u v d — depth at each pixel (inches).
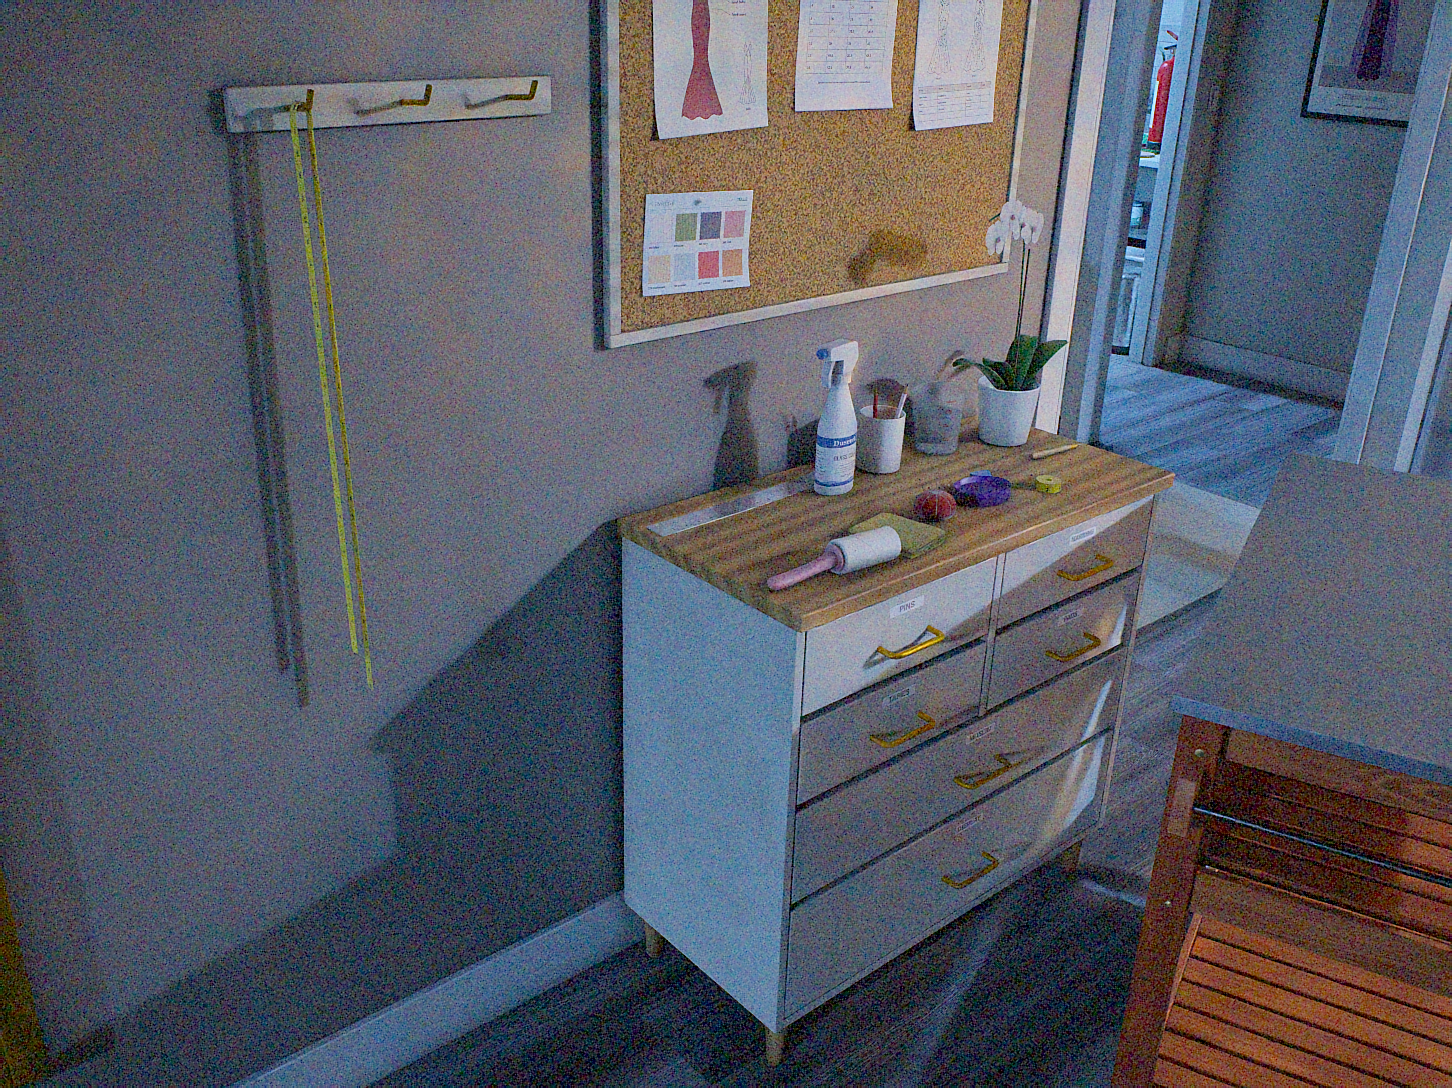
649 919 92.21
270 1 59.19
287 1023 78.95
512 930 88.89
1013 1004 92.17
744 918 82.68
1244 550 74.70
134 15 55.81
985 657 84.97
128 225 58.39
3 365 56.95
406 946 83.14
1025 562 84.25
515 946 89.12
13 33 53.17
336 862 77.39
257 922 75.14
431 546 74.45
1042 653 89.41
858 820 81.48
